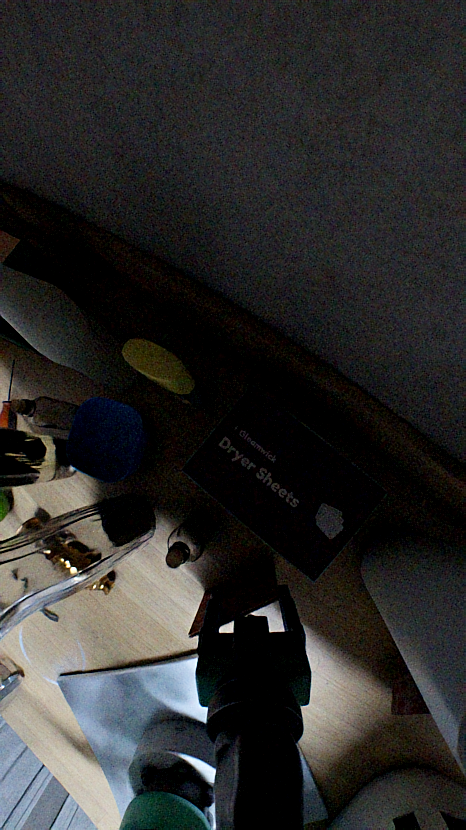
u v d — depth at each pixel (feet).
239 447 0.704
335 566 0.896
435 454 0.632
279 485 0.681
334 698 0.828
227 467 0.701
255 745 0.276
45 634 0.975
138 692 0.871
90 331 0.733
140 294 1.111
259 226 0.412
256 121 0.244
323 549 0.650
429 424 0.588
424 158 0.183
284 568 0.914
